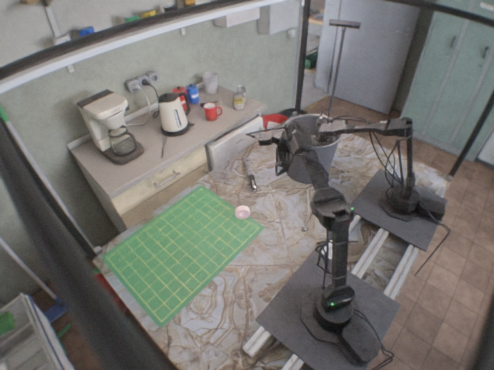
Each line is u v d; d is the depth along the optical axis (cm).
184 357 88.4
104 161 147.9
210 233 125.3
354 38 315.1
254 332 94.2
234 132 179.4
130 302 102.6
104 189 131.9
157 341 92.2
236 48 218.9
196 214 133.7
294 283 102.4
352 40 318.1
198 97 191.6
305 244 120.0
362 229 124.8
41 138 143.2
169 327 95.8
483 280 177.9
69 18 125.5
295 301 97.4
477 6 195.2
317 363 82.2
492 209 224.7
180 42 180.3
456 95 248.2
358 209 127.5
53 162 154.6
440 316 163.1
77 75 142.6
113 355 16.9
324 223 73.8
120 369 16.3
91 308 19.9
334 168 155.9
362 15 293.7
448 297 171.7
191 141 158.9
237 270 111.9
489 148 254.2
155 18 89.5
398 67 299.8
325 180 81.4
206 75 210.2
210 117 171.9
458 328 156.2
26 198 28.6
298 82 182.8
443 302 169.6
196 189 146.2
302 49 167.6
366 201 131.0
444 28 224.8
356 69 335.5
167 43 173.7
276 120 290.8
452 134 270.1
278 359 87.5
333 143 128.8
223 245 120.4
